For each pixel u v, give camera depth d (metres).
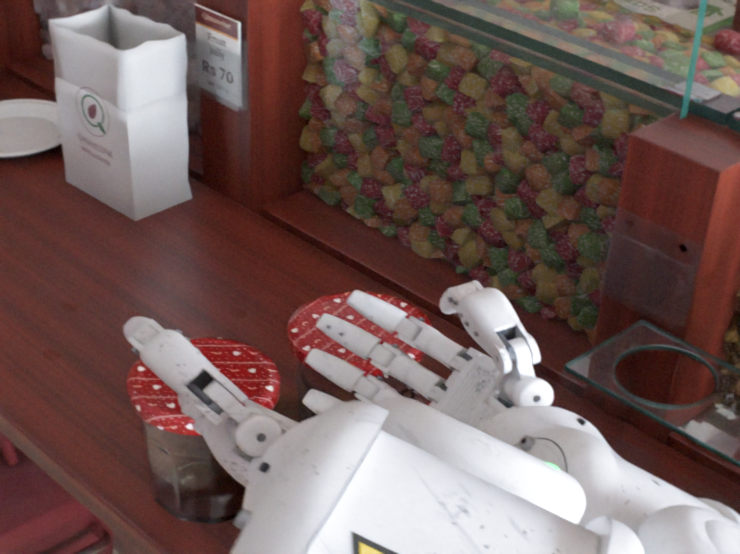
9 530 1.266
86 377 0.893
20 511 1.284
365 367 0.758
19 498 1.296
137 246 1.038
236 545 0.325
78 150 1.090
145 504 0.789
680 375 0.828
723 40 1.050
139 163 1.043
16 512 1.283
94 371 0.899
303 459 0.330
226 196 1.112
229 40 1.006
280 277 1.007
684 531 0.412
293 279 1.005
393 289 1.012
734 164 0.739
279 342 0.935
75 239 1.044
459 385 0.630
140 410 0.724
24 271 1.003
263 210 1.095
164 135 1.052
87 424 0.851
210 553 0.755
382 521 0.328
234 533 0.770
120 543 1.641
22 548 1.308
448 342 0.674
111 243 1.041
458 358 0.666
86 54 1.018
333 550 0.324
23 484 1.309
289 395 0.884
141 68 1.002
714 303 0.810
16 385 0.882
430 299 0.987
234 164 1.083
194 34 1.136
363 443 0.335
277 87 1.043
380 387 0.685
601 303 0.844
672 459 0.839
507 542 0.333
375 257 1.035
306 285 0.998
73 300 0.971
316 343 0.775
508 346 0.585
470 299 0.606
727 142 0.762
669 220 0.773
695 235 0.763
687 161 0.744
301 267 1.019
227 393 0.514
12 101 1.227
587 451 0.467
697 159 0.742
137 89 1.007
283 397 0.882
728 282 0.810
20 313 0.955
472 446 0.395
